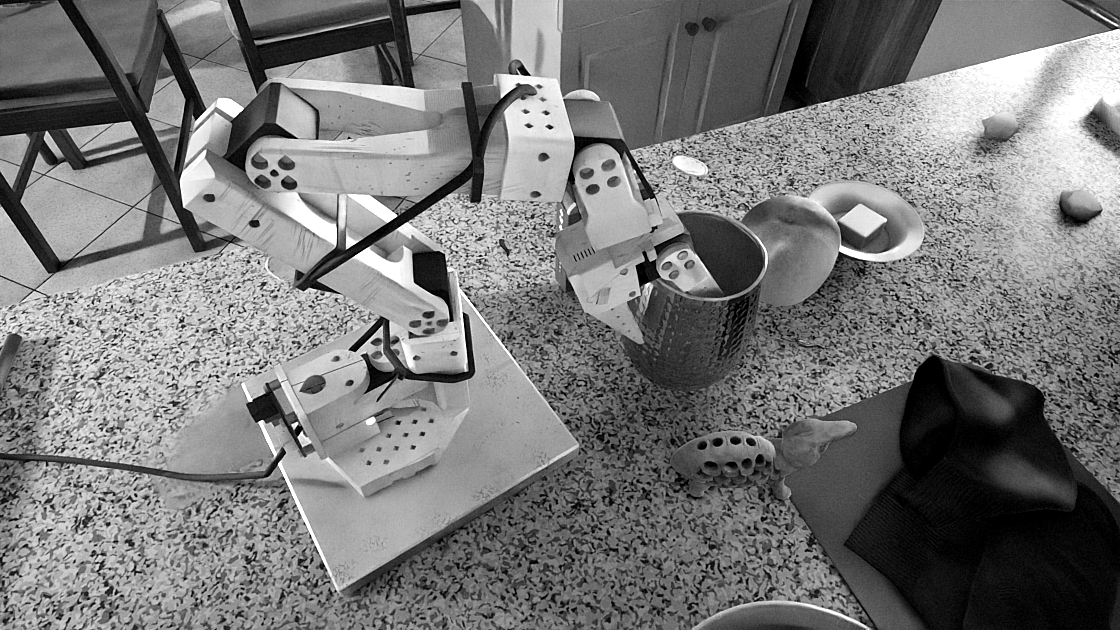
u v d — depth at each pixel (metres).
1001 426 0.480
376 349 0.416
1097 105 0.719
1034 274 0.585
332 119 0.311
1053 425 0.495
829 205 0.616
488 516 0.449
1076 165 0.675
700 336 0.431
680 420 0.494
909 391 0.506
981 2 1.518
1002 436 0.479
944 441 0.477
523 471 0.451
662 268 0.370
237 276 0.574
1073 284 0.579
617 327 0.417
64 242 1.841
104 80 1.516
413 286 0.350
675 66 1.789
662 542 0.439
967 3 1.549
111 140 2.109
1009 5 1.461
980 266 0.590
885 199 0.613
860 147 0.688
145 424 0.487
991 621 0.402
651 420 0.494
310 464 0.452
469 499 0.438
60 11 1.677
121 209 1.922
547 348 0.532
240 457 0.473
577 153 0.308
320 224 0.312
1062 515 0.449
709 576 0.426
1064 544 0.437
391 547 0.419
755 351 0.532
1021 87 0.756
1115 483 0.468
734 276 0.488
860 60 1.905
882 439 0.485
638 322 0.452
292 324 0.544
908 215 0.600
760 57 1.916
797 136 0.698
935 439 0.474
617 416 0.496
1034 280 0.581
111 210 1.919
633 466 0.472
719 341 0.436
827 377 0.518
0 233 1.860
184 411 0.494
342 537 0.422
